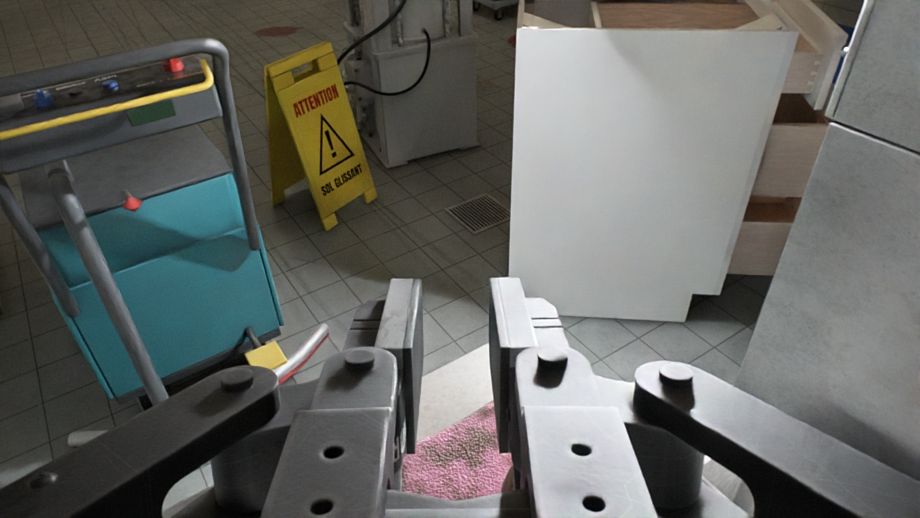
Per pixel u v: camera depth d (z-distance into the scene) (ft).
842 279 3.690
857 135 3.328
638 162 5.274
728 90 4.824
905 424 3.681
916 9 2.920
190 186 4.567
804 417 4.282
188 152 4.882
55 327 6.471
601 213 5.618
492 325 0.445
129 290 4.652
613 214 5.611
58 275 4.130
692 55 4.694
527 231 5.822
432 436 1.798
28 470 5.150
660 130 5.081
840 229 3.591
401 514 0.239
